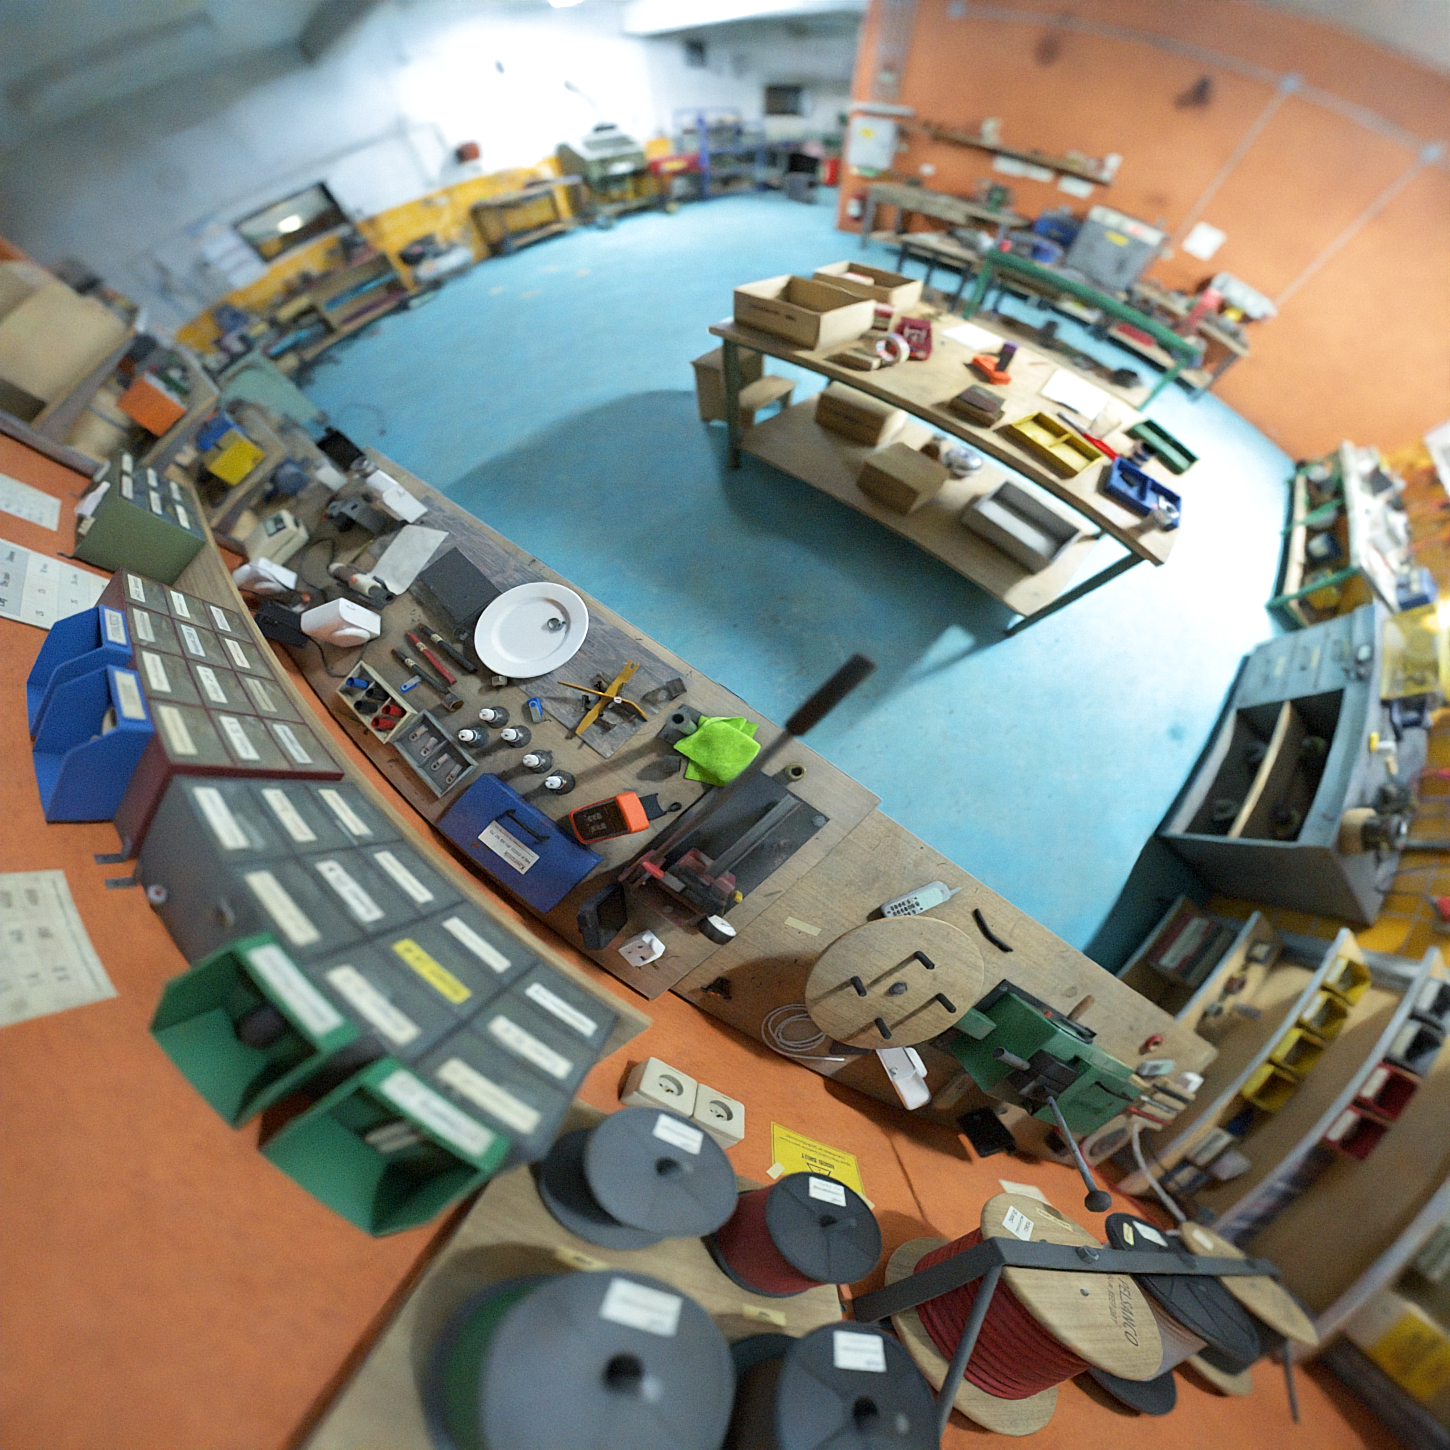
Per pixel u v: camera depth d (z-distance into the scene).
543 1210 0.183
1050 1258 0.140
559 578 0.834
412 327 2.346
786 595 1.759
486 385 2.072
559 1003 0.360
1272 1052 0.548
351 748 0.765
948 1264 0.163
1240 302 1.158
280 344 1.794
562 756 0.771
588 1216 0.192
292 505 1.250
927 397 0.982
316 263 1.545
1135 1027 0.711
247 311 1.511
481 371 2.111
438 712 0.788
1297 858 0.871
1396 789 0.647
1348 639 1.014
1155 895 1.512
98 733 0.219
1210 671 1.698
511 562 0.841
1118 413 1.001
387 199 1.295
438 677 0.800
